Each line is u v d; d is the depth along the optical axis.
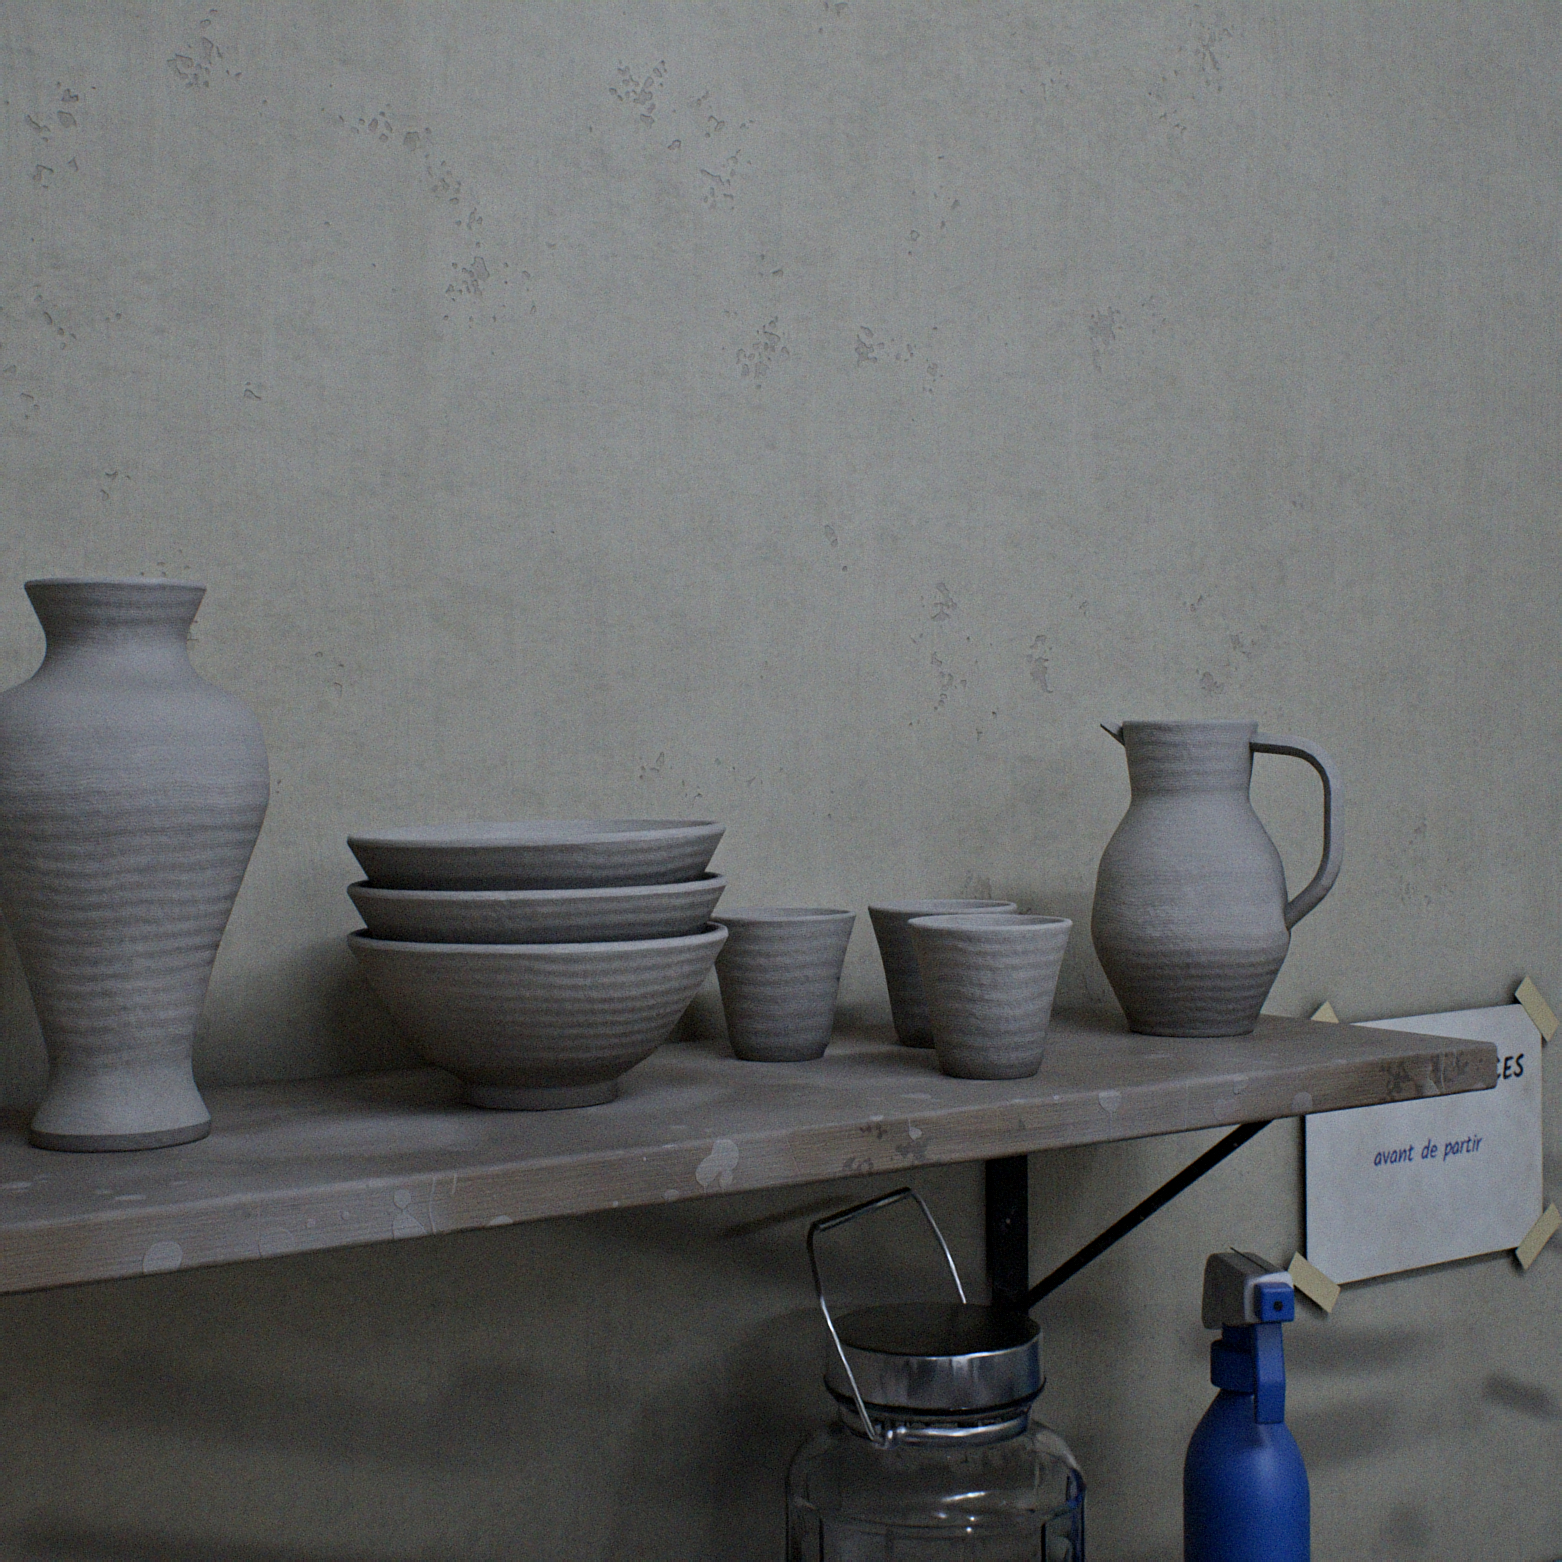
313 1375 1.001
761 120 1.127
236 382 0.978
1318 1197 1.344
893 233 1.173
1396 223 1.385
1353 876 1.369
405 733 1.023
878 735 1.170
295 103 0.992
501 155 1.048
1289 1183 1.340
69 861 0.793
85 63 0.941
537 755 1.060
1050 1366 1.238
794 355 1.139
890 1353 0.996
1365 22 1.369
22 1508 0.931
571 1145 0.819
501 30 1.047
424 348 1.027
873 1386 1.000
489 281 1.045
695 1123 0.864
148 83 0.956
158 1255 0.717
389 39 1.016
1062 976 1.241
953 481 1.196
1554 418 1.470
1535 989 1.453
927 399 1.186
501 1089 0.899
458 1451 1.041
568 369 1.068
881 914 1.067
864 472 1.164
